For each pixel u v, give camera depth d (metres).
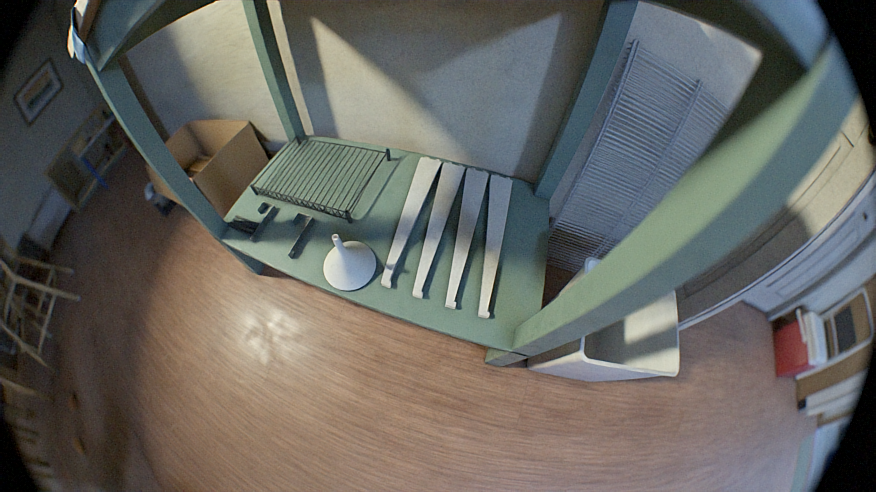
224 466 0.437
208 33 0.512
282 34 0.527
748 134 0.056
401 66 0.567
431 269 0.556
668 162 0.480
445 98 0.615
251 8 0.381
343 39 0.526
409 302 0.517
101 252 0.792
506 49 0.453
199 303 0.717
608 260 0.220
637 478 0.415
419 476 0.500
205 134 0.890
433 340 0.704
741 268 0.334
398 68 0.574
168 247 0.836
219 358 0.625
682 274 0.138
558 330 0.304
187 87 0.760
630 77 0.376
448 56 0.512
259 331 0.689
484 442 0.551
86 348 0.473
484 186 0.671
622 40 0.275
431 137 0.740
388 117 0.721
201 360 0.611
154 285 0.731
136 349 0.570
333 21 0.482
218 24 0.483
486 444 0.547
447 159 0.793
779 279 0.445
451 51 0.498
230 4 0.422
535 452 0.525
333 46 0.549
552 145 0.571
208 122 0.809
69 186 0.996
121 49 0.144
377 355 0.678
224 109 0.854
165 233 0.877
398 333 0.713
